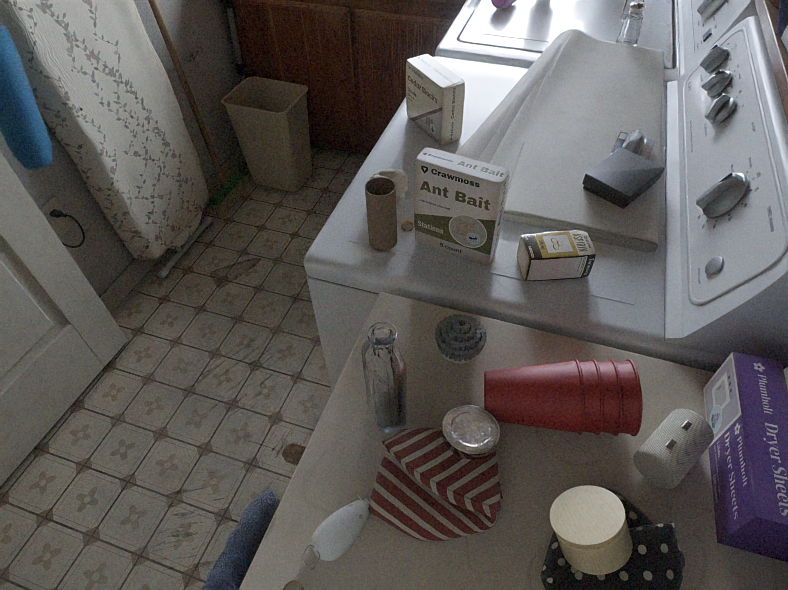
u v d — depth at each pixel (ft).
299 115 7.013
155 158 5.855
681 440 1.722
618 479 1.793
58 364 5.080
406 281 2.413
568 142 3.040
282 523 1.714
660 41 3.969
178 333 5.992
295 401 5.398
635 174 2.677
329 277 2.530
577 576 1.505
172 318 6.137
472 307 2.355
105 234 5.882
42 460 5.020
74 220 5.119
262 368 5.667
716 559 1.626
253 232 7.093
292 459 2.251
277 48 7.008
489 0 4.535
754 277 1.928
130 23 5.216
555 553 1.581
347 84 7.066
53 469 4.960
